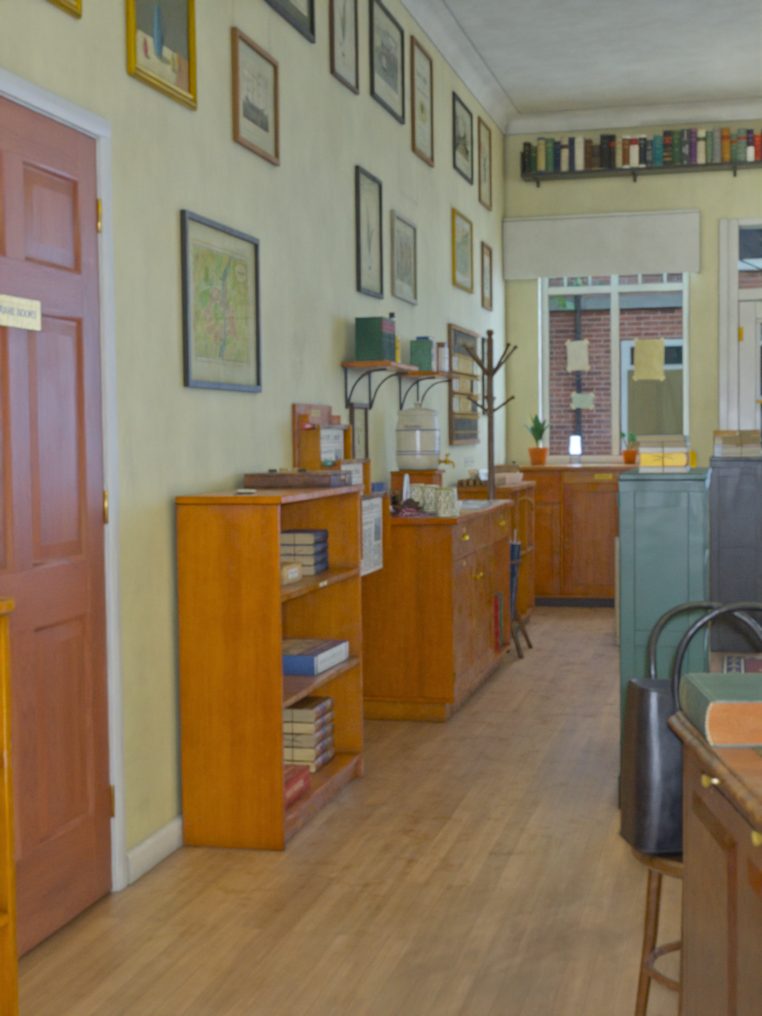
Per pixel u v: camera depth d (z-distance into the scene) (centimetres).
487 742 571.8
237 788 427.7
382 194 678.7
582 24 811.5
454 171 864.8
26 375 341.9
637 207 1030.5
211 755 429.1
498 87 951.7
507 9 781.0
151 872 406.3
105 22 384.4
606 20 804.3
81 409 372.0
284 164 537.5
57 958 340.0
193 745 430.4
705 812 218.0
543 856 416.9
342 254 617.2
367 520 563.3
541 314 1062.4
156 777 418.3
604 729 593.9
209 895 385.3
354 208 636.7
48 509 353.6
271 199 522.4
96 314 379.4
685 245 1012.2
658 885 276.7
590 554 1004.6
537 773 518.6
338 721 516.4
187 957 339.6
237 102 481.0
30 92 340.4
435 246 809.7
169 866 411.8
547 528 1011.0
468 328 910.4
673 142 1002.7
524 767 528.2
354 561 511.8
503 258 1043.7
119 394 393.1
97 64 379.5
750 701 209.9
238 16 487.6
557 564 1009.8
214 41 465.0
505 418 1058.0
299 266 556.1
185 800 431.9
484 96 954.3
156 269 418.3
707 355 1024.2
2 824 260.0
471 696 672.3
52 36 354.4
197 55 450.3
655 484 459.3
